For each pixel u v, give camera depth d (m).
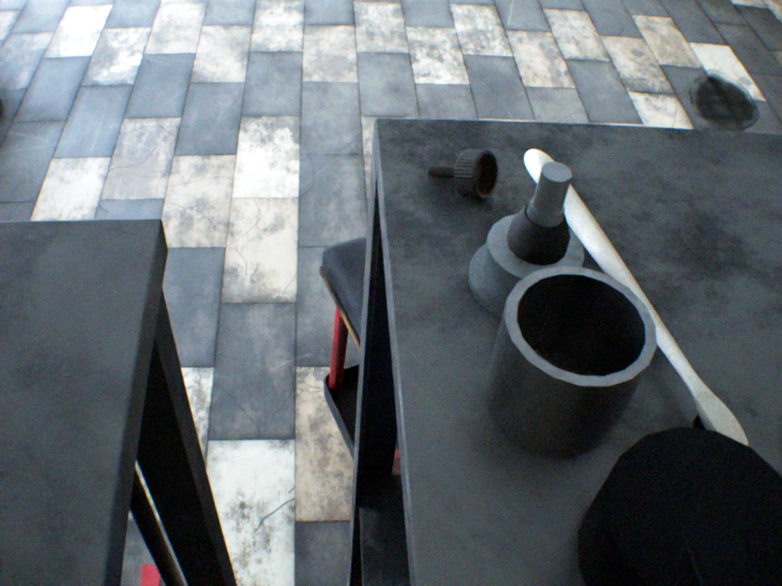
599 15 2.317
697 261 0.354
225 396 1.338
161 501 0.541
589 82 2.053
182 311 1.456
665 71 2.126
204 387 1.347
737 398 0.304
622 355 0.286
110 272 0.370
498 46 2.144
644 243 0.360
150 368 0.421
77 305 0.355
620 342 0.287
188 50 2.052
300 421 1.314
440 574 0.251
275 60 2.034
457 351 0.312
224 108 1.881
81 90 1.914
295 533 1.181
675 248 0.359
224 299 1.481
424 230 0.357
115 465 0.303
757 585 0.212
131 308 0.356
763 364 0.316
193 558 0.621
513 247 0.314
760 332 0.328
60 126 1.812
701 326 0.328
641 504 0.233
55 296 0.358
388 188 0.374
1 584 0.266
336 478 1.248
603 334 0.295
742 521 0.230
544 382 0.255
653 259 0.353
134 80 1.949
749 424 0.295
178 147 1.774
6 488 0.292
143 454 0.490
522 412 0.272
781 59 2.246
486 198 0.366
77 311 0.353
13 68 1.978
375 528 0.664
